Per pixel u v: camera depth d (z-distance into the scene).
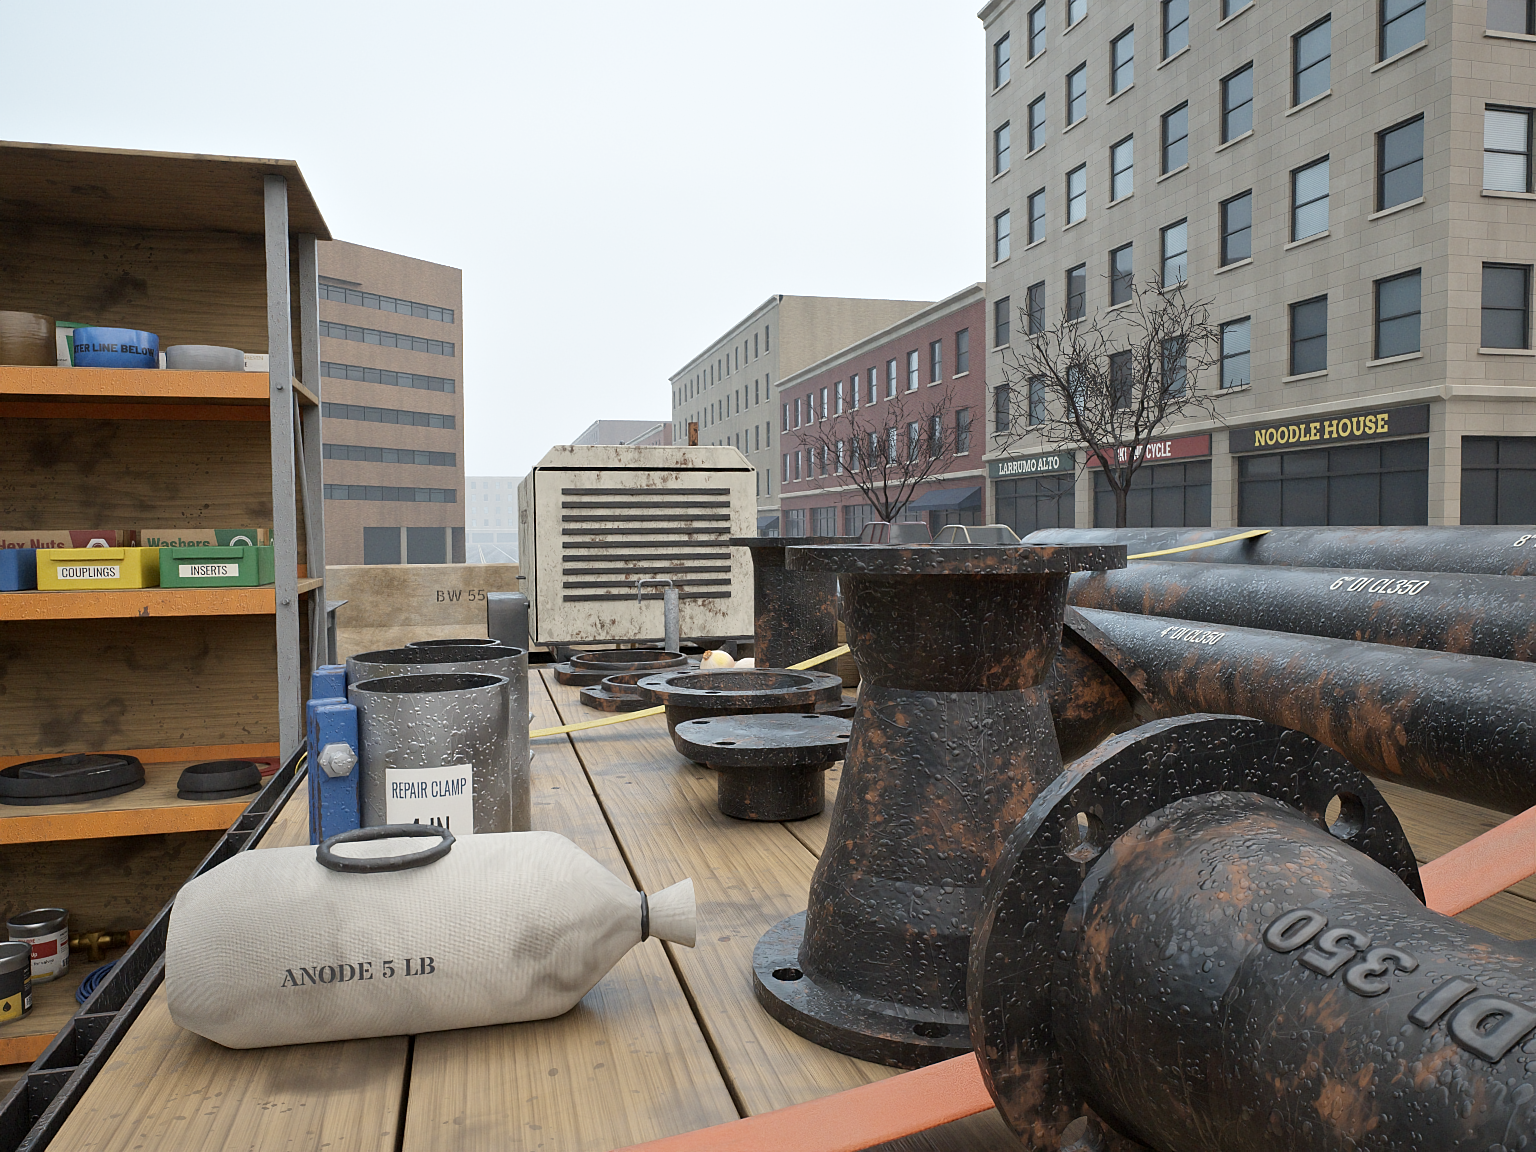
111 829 2.043
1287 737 0.510
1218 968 0.420
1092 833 0.499
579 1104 0.624
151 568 2.121
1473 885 0.637
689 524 5.621
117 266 2.411
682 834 1.175
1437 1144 0.321
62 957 2.286
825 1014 0.698
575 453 5.468
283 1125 0.606
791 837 1.160
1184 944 0.433
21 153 1.940
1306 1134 0.365
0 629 2.383
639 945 0.862
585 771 1.516
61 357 2.210
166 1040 0.709
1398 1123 0.334
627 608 5.561
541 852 0.732
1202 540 2.116
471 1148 0.580
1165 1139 0.443
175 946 0.672
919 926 0.697
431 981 0.688
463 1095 0.635
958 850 0.703
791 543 1.841
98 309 2.405
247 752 2.509
